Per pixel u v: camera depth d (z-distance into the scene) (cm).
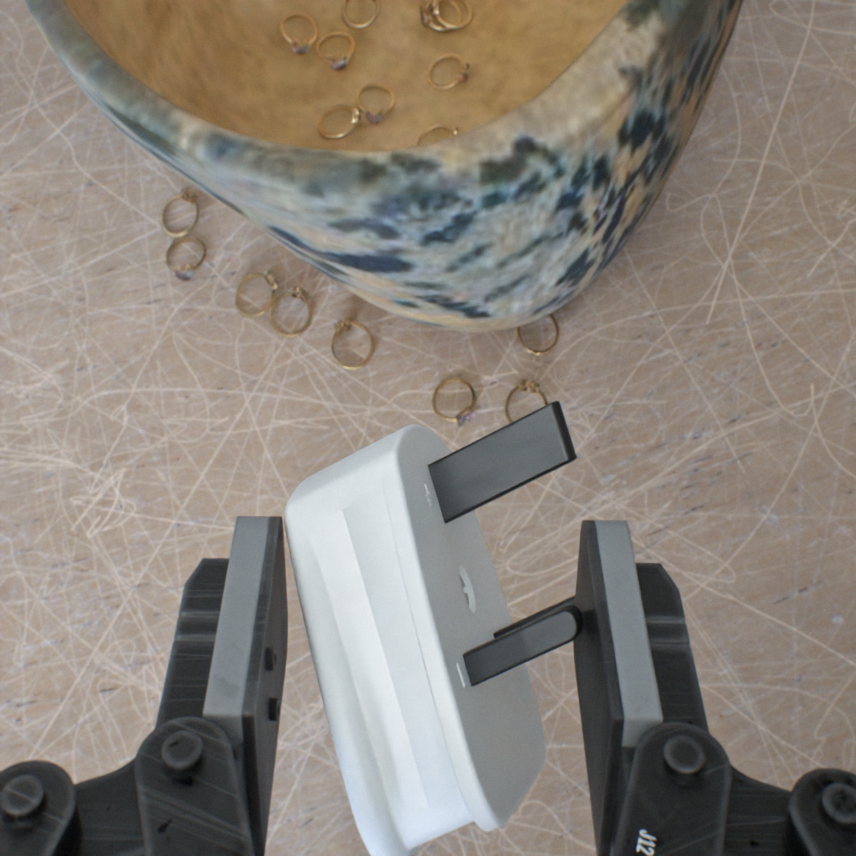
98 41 49.5
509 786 18.9
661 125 45.4
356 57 63.1
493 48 62.8
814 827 14.8
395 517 18.3
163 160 46.2
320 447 54.9
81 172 62.5
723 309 57.2
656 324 57.0
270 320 57.7
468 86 61.9
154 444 55.4
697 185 60.4
